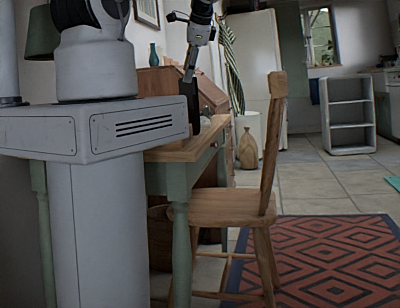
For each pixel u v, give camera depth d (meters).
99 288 0.534
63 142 0.493
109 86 0.581
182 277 0.886
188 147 0.915
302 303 1.168
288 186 2.729
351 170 2.855
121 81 0.589
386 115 3.779
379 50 4.737
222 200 1.315
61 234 0.569
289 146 4.394
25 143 0.558
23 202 1.169
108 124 0.499
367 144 3.521
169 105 0.607
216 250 1.800
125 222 0.548
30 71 1.280
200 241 1.953
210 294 1.132
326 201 2.229
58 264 0.579
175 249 0.903
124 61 0.598
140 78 2.163
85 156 0.468
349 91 3.721
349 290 1.165
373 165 2.860
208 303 1.316
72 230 0.554
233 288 1.387
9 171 1.125
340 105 3.764
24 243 1.149
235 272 1.523
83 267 0.542
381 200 2.014
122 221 0.546
